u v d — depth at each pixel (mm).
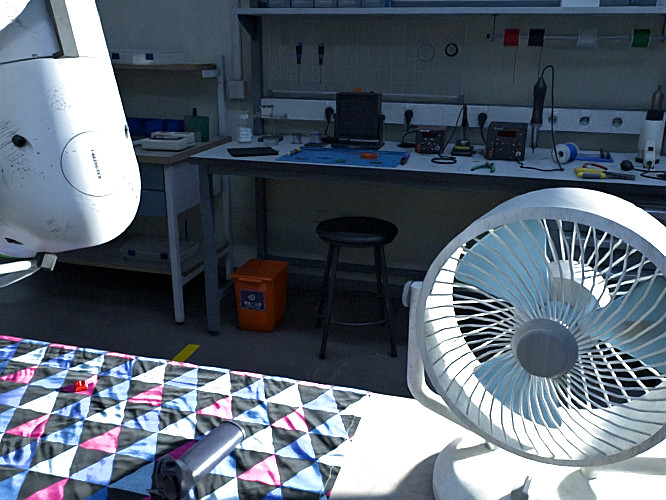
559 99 2578
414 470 712
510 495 617
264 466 715
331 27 2735
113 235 433
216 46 2901
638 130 2453
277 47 2769
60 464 715
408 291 658
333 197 2974
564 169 2172
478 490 630
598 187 2018
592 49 2490
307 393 862
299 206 3035
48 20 395
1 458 724
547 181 2054
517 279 602
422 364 688
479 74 2631
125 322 2761
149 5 2927
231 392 864
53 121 396
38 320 2773
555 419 614
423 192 2850
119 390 867
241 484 686
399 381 2304
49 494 668
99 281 3224
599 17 2449
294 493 673
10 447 744
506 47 2572
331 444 755
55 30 392
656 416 571
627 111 2456
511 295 603
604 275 2091
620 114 2452
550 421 618
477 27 2578
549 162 2323
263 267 2702
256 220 3042
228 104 2972
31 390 864
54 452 736
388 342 2601
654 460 605
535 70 2569
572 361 538
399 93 2743
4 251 473
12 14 378
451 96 2637
